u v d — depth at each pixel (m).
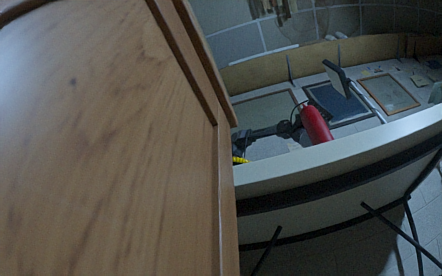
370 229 0.604
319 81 1.404
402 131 0.241
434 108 0.223
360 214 0.587
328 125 1.067
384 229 0.568
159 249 0.076
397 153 0.273
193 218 0.119
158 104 0.115
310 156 0.296
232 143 0.862
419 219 0.480
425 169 0.362
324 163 0.278
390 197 0.500
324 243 0.667
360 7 1.258
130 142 0.081
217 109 0.245
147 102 0.103
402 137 0.236
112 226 0.056
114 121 0.073
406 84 1.006
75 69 0.054
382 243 0.531
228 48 1.729
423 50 1.045
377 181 0.360
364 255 0.542
